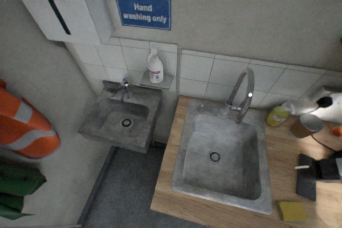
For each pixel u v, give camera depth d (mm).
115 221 1375
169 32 668
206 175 871
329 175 573
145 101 996
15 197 581
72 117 1026
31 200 835
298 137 780
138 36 719
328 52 577
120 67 898
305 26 529
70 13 562
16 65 649
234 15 557
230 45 650
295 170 710
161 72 772
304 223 600
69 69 927
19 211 581
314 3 475
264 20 546
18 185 574
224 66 729
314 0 469
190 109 906
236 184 841
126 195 1489
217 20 584
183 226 1345
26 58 682
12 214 572
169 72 841
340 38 531
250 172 794
